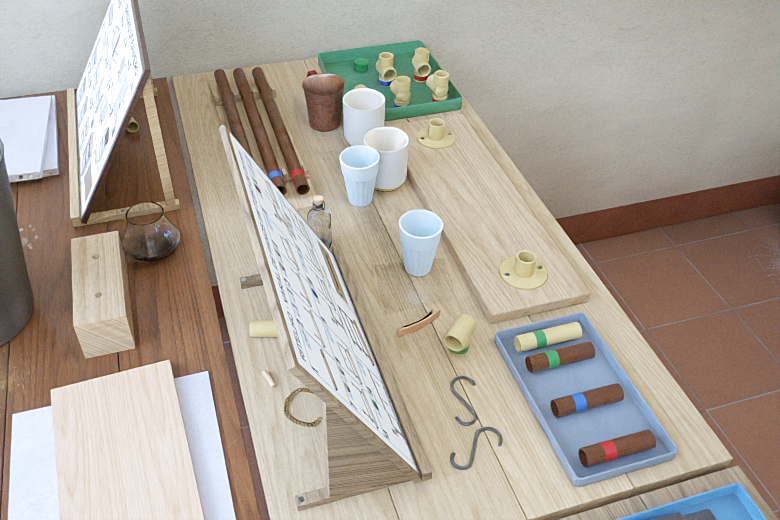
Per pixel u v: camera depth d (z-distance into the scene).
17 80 1.617
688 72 2.189
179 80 1.692
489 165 1.446
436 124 1.503
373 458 0.912
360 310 1.150
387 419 0.966
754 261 2.493
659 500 0.962
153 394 1.041
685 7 2.033
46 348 1.119
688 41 2.113
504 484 0.973
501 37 1.917
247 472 0.977
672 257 2.498
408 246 1.197
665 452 1.011
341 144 1.524
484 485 0.972
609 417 1.050
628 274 2.433
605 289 1.239
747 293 2.383
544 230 1.310
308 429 1.027
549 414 1.051
